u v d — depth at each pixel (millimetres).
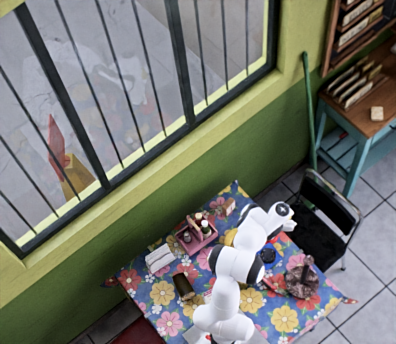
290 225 2693
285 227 2700
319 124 3374
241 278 2202
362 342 3344
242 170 3289
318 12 2515
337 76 3153
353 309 3427
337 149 3615
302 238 3184
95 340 3641
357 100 3055
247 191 3585
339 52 2883
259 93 2732
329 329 3408
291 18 2413
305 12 2447
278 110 3000
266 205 3787
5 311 2755
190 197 3115
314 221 3212
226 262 2208
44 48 1767
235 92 2717
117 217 2762
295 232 3205
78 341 3658
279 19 2467
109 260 3064
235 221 2983
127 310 3680
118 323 3657
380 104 3039
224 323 2391
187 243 2976
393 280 3449
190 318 2829
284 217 2498
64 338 3490
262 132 3078
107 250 2959
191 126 2683
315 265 3114
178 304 2867
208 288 2871
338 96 3085
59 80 1913
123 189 2662
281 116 3079
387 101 3039
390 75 3096
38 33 1708
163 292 2905
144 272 2964
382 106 3032
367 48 3129
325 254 3127
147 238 3160
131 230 2961
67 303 3136
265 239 2331
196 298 2862
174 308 2863
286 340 2704
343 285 3494
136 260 2998
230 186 3065
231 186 3064
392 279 3453
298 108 3141
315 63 2868
